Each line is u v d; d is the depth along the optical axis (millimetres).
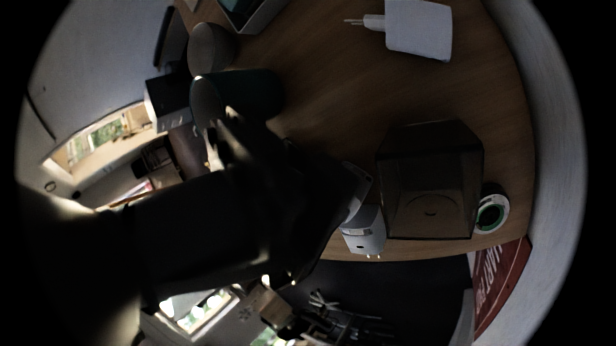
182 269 54
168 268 51
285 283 99
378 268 1400
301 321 1881
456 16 70
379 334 2206
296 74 197
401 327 1740
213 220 67
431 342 1545
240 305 3617
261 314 3496
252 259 80
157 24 864
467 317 612
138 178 2863
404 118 153
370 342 1663
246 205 67
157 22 841
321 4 134
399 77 137
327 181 63
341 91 178
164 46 1097
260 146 69
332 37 151
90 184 1906
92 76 659
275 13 159
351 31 138
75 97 586
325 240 77
